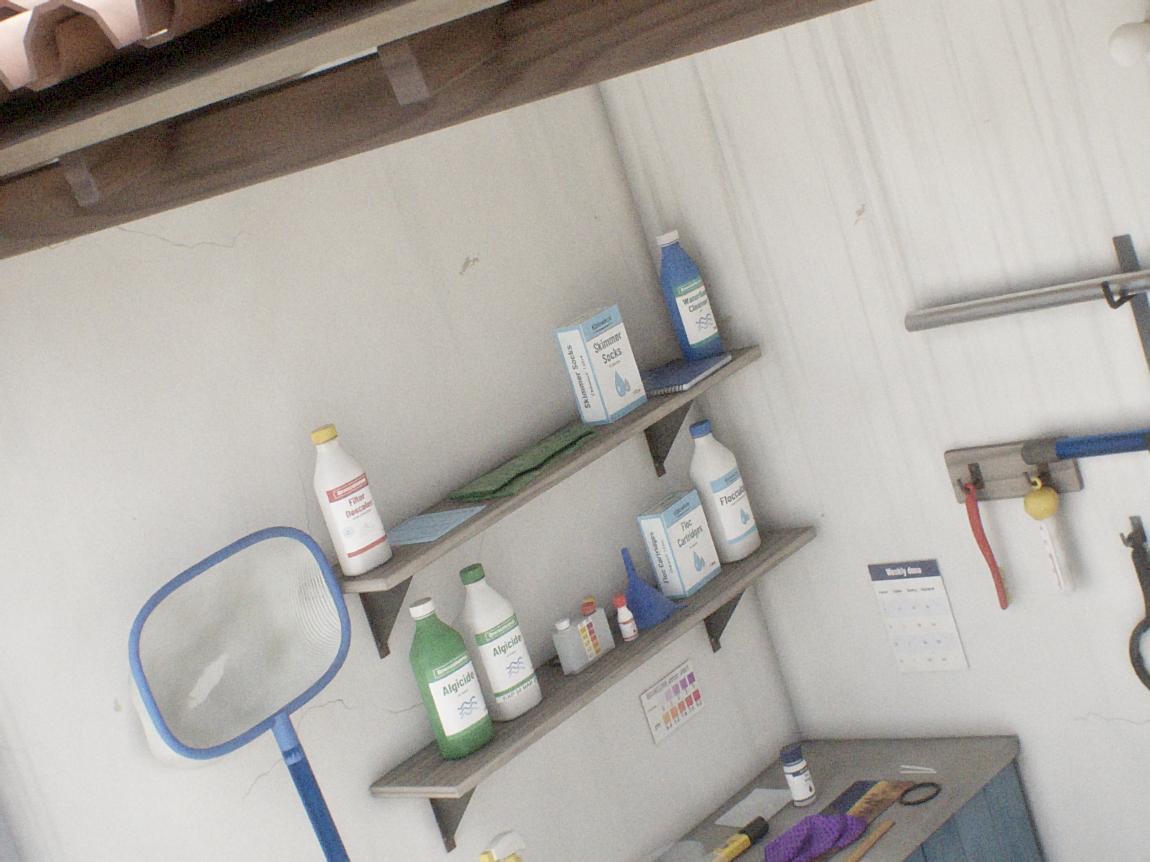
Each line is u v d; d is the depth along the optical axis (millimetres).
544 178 4421
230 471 3879
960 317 4098
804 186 4298
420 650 3947
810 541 4576
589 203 4495
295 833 3902
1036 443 4089
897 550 4441
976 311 4072
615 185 4547
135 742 3710
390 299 4142
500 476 4111
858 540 4495
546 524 4345
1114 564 4131
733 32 2201
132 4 2518
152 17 2452
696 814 4542
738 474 4481
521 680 4069
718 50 4322
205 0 2470
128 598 3725
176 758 3565
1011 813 4383
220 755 3578
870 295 4282
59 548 3650
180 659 3736
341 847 3698
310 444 3995
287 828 3892
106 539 3708
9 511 3597
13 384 3621
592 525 4424
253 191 3962
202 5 2472
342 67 2571
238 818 3828
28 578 3608
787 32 4208
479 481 4124
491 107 2437
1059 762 4357
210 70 2512
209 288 3884
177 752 3520
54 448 3660
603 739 4394
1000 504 4248
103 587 3696
